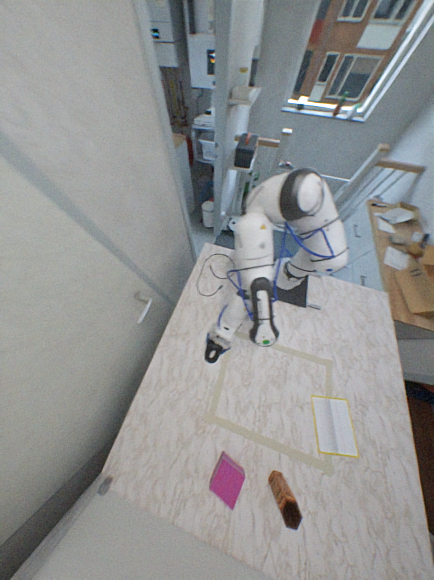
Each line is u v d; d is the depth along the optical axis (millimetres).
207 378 643
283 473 517
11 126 204
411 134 1373
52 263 282
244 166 1289
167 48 1325
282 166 1472
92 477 697
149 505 484
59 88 237
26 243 239
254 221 322
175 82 1698
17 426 302
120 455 536
